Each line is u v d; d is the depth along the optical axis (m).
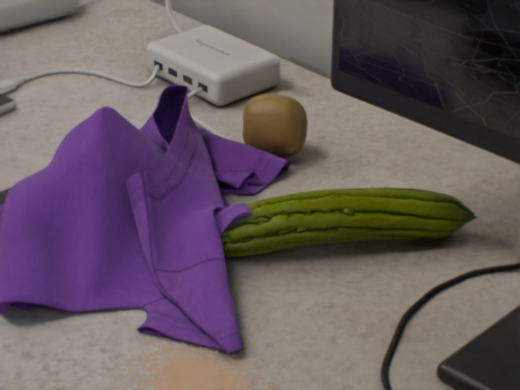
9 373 0.694
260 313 0.748
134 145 0.815
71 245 0.769
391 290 0.770
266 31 1.129
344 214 0.790
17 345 0.718
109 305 0.748
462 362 0.685
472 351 0.694
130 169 0.805
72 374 0.694
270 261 0.799
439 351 0.714
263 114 0.898
